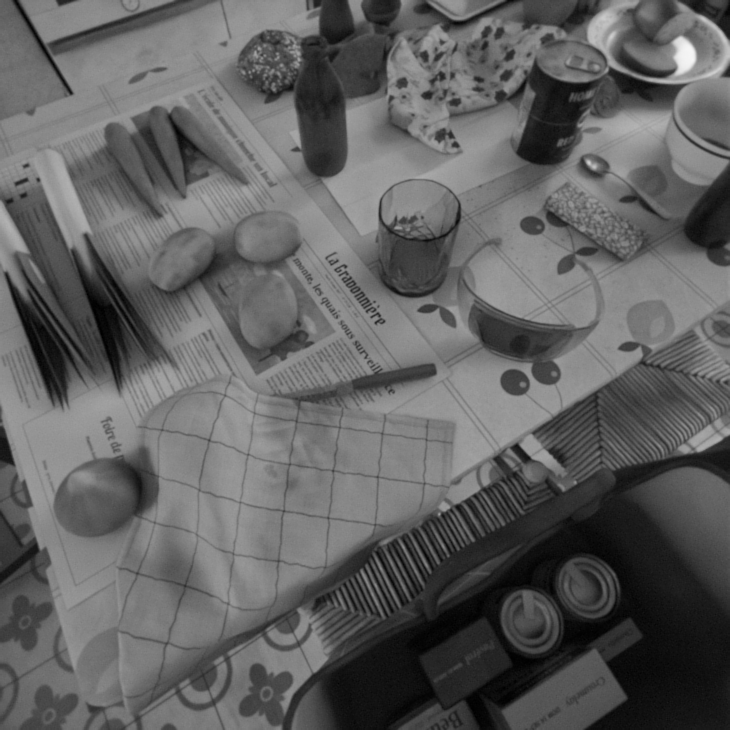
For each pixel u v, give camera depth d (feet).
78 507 1.276
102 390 1.597
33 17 4.606
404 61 2.245
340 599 2.199
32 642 3.435
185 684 3.305
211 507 1.309
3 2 4.465
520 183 1.986
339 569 1.558
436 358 1.628
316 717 1.435
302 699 1.189
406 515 1.418
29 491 1.452
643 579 1.969
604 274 1.774
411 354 1.636
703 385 2.638
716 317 4.529
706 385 2.635
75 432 1.533
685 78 2.165
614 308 1.708
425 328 1.685
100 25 4.989
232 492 1.358
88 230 1.817
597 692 1.542
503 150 2.071
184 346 1.666
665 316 1.689
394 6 2.476
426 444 1.494
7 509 3.855
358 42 2.208
